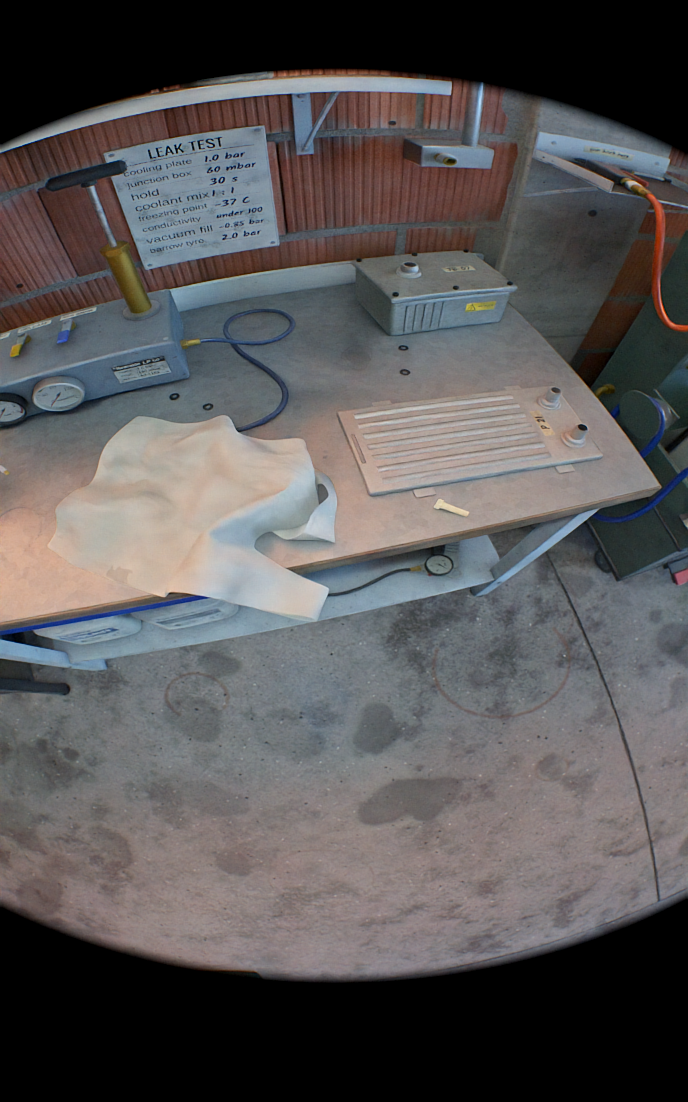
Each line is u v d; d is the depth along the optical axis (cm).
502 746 123.4
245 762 122.9
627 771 116.4
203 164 48.4
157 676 134.1
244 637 139.3
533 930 88.7
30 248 55.2
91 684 132.5
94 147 39.2
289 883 103.8
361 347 72.1
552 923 89.6
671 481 89.4
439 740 125.1
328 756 123.7
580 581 144.5
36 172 40.2
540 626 138.8
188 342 66.3
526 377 69.3
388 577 123.0
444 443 62.7
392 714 128.9
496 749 123.0
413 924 94.4
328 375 69.5
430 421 64.2
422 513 59.7
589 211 65.9
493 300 68.4
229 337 72.7
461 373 69.5
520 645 136.6
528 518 59.5
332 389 68.3
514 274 84.8
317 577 123.3
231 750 124.5
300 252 73.4
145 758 122.7
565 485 61.2
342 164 53.7
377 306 70.3
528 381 69.0
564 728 124.7
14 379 58.6
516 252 78.0
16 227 49.7
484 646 136.8
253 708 130.2
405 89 26.6
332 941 91.1
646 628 136.9
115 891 98.7
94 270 65.0
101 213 42.8
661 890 90.5
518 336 73.5
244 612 119.6
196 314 77.0
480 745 123.8
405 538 58.4
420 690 131.8
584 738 122.8
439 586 121.7
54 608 55.0
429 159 49.1
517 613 140.8
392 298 63.5
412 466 61.1
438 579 122.5
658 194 46.6
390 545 58.1
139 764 121.8
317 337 73.2
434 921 94.6
